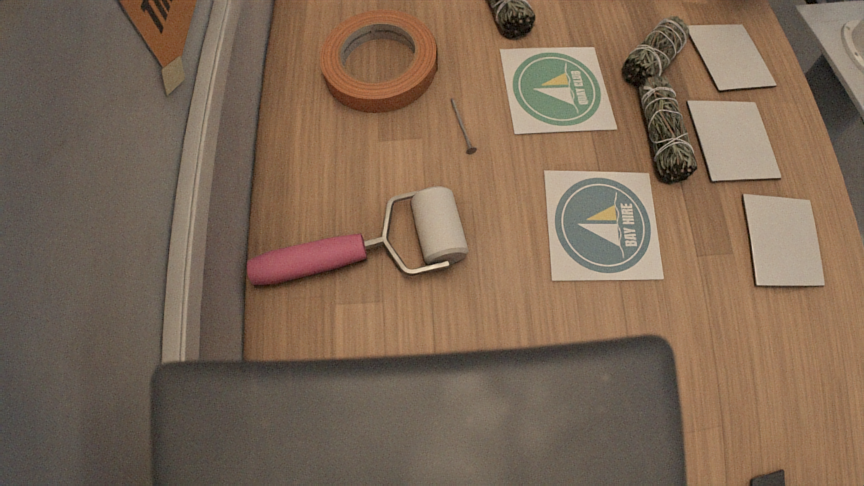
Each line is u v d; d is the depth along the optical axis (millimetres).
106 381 232
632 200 473
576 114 504
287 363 189
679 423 176
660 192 476
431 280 453
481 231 467
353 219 473
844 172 1363
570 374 182
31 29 173
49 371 186
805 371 412
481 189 480
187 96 352
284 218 475
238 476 171
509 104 510
